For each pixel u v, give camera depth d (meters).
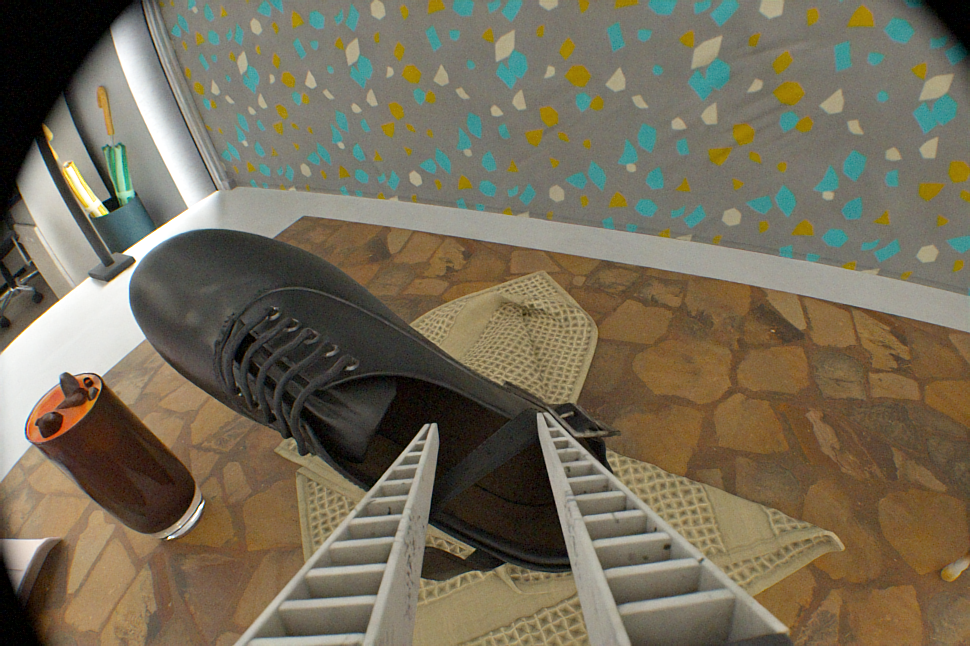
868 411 0.405
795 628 0.292
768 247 0.579
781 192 0.527
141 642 0.308
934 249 0.493
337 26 0.582
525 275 0.583
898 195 0.473
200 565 0.350
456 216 0.707
